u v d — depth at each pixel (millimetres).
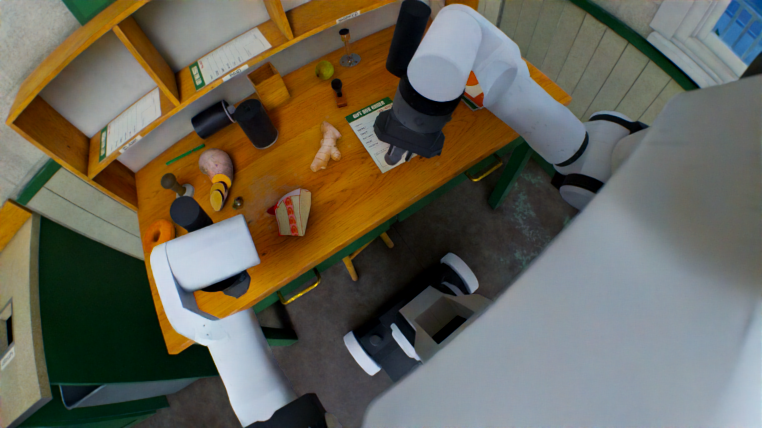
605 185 80
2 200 479
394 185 687
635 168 75
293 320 1317
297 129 779
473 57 295
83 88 500
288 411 266
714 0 432
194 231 304
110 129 597
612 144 314
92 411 733
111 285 833
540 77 802
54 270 600
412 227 1456
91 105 545
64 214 678
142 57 455
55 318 532
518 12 1069
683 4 503
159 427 1117
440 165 700
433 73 286
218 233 302
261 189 712
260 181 722
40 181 544
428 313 621
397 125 440
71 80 464
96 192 723
